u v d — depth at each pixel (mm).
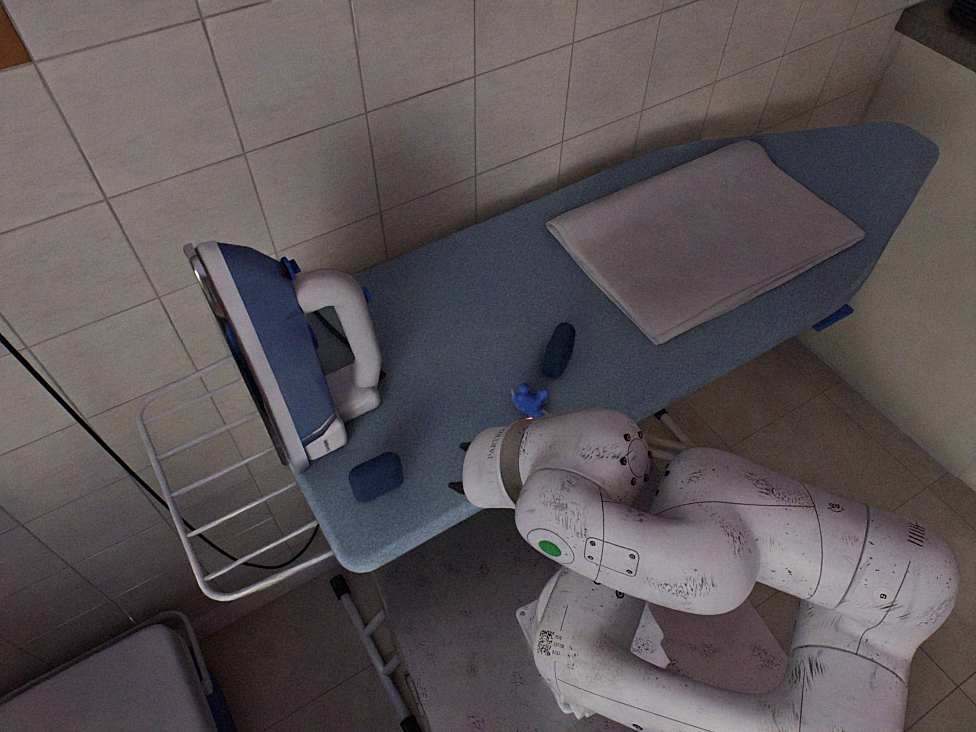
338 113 844
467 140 978
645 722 554
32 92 661
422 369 864
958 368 1569
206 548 1330
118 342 904
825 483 1762
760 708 516
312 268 990
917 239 1523
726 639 869
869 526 487
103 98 696
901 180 1078
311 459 782
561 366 837
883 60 1408
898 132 1149
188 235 850
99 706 1178
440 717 816
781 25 1167
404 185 974
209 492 1217
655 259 970
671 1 1002
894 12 1314
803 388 1933
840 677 513
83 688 1194
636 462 538
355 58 807
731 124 1284
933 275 1526
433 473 780
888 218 1028
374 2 774
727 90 1209
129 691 1191
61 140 703
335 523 744
